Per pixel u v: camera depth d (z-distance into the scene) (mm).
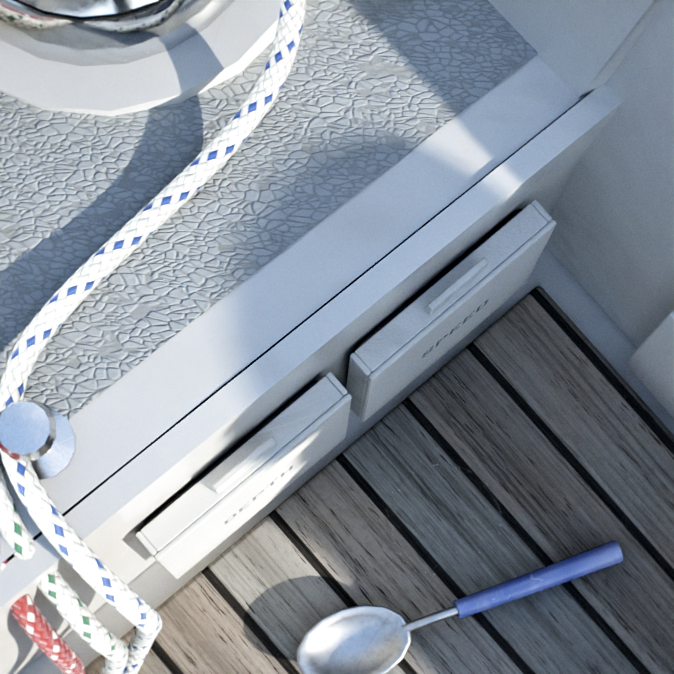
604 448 911
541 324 926
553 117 766
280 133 749
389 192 747
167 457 702
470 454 909
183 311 721
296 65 760
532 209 793
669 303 849
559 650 885
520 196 779
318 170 745
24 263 720
